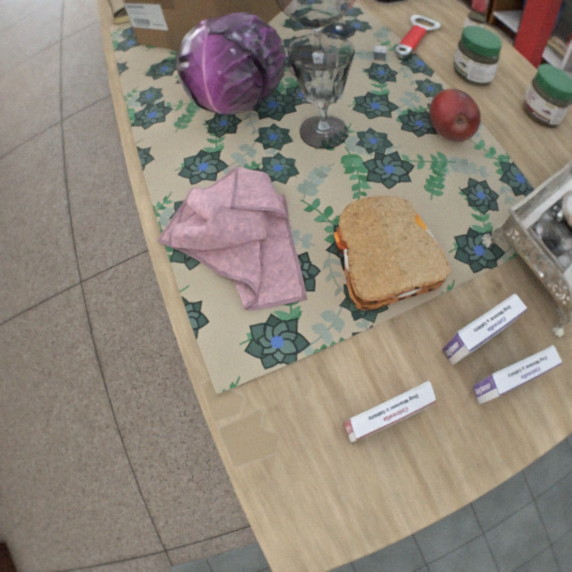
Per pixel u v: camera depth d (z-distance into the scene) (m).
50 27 2.360
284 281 0.482
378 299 0.433
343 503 0.392
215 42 0.458
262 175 0.525
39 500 1.188
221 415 0.435
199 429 1.264
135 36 0.711
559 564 0.960
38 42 2.290
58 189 1.678
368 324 0.458
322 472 0.406
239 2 0.573
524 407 0.408
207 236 0.474
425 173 0.525
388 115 0.567
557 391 0.409
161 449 1.246
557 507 1.045
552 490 1.072
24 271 1.537
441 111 0.494
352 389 0.435
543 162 0.523
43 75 2.078
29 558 1.097
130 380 1.337
